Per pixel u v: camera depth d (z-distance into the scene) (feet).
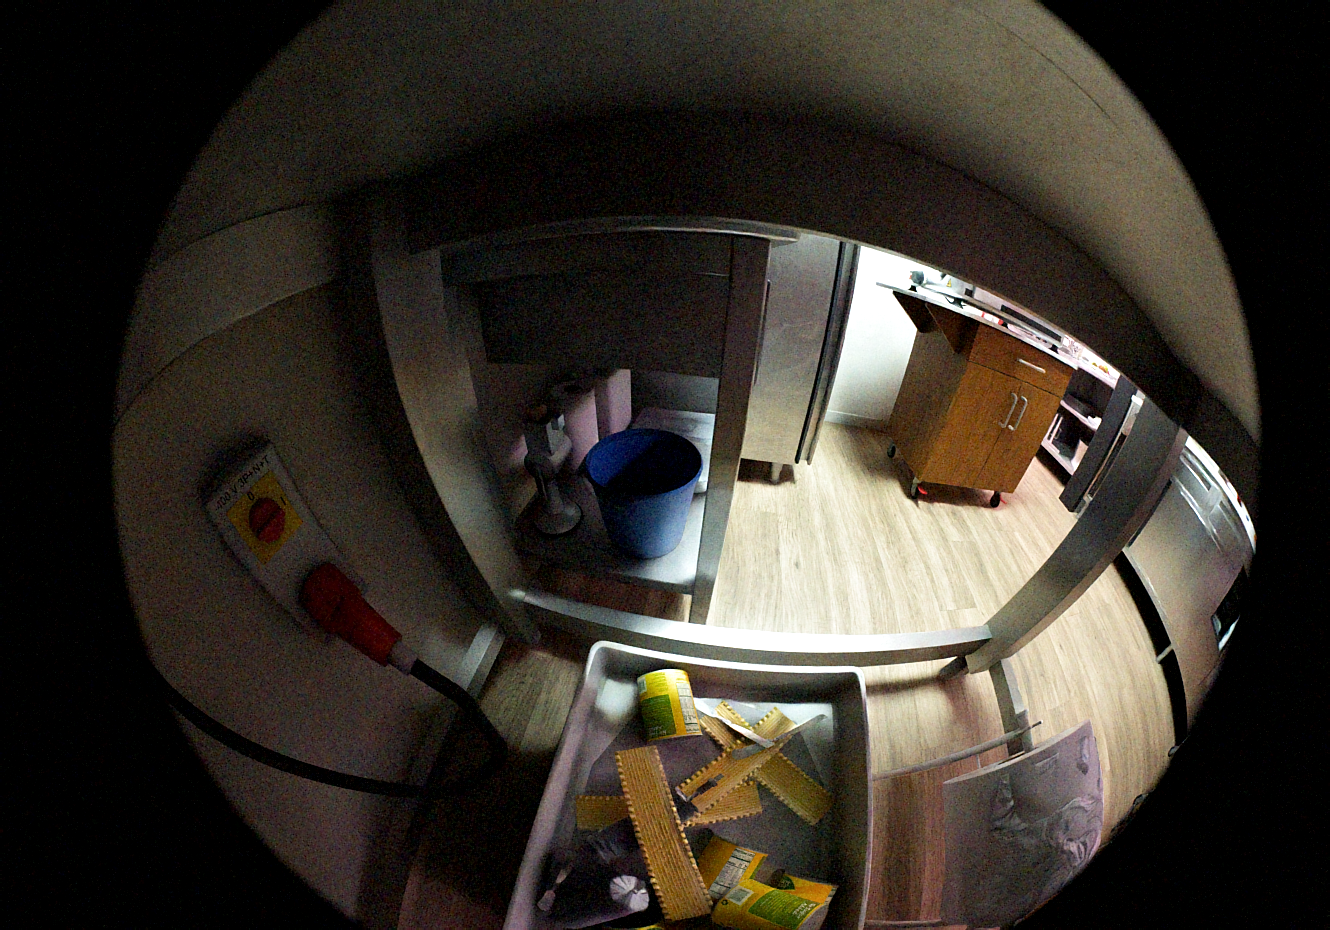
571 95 0.389
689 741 1.189
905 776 1.350
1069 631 1.910
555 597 1.982
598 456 2.151
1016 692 1.231
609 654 1.392
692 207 0.648
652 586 2.080
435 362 1.042
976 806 0.444
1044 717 1.238
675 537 2.156
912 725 1.713
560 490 2.683
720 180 0.600
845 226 0.610
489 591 1.587
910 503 4.135
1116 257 0.246
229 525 0.306
